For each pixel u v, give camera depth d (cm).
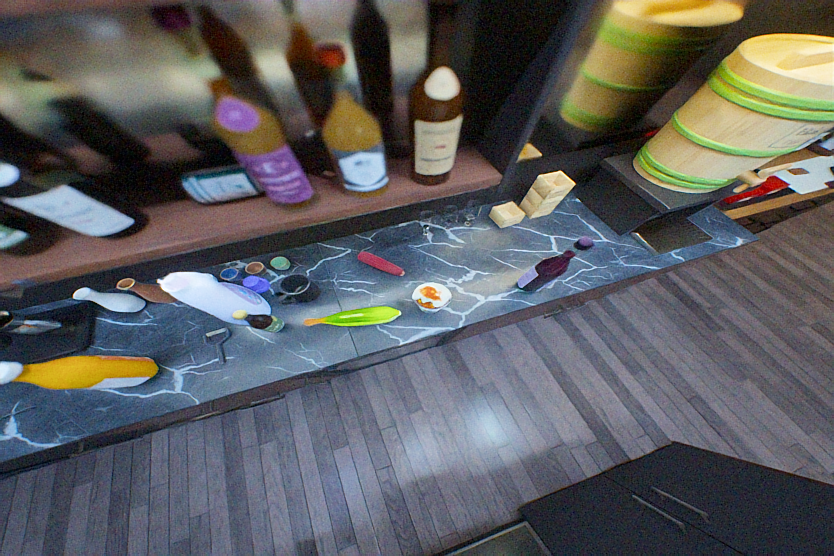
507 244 86.4
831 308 170.0
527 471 126.9
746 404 141.6
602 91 61.8
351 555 112.3
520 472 126.7
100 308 75.0
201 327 72.1
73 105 36.7
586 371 150.4
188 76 37.4
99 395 63.4
